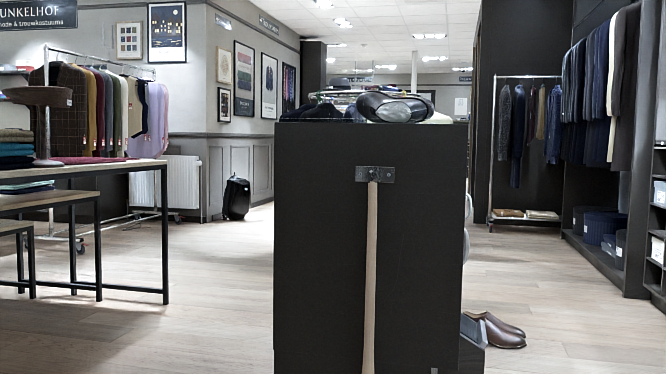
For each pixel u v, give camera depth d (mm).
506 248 4608
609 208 4761
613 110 3219
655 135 2996
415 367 1209
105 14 5755
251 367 2148
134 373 2074
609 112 3335
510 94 5760
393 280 1202
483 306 2989
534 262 4093
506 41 5724
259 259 4043
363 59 11349
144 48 5680
